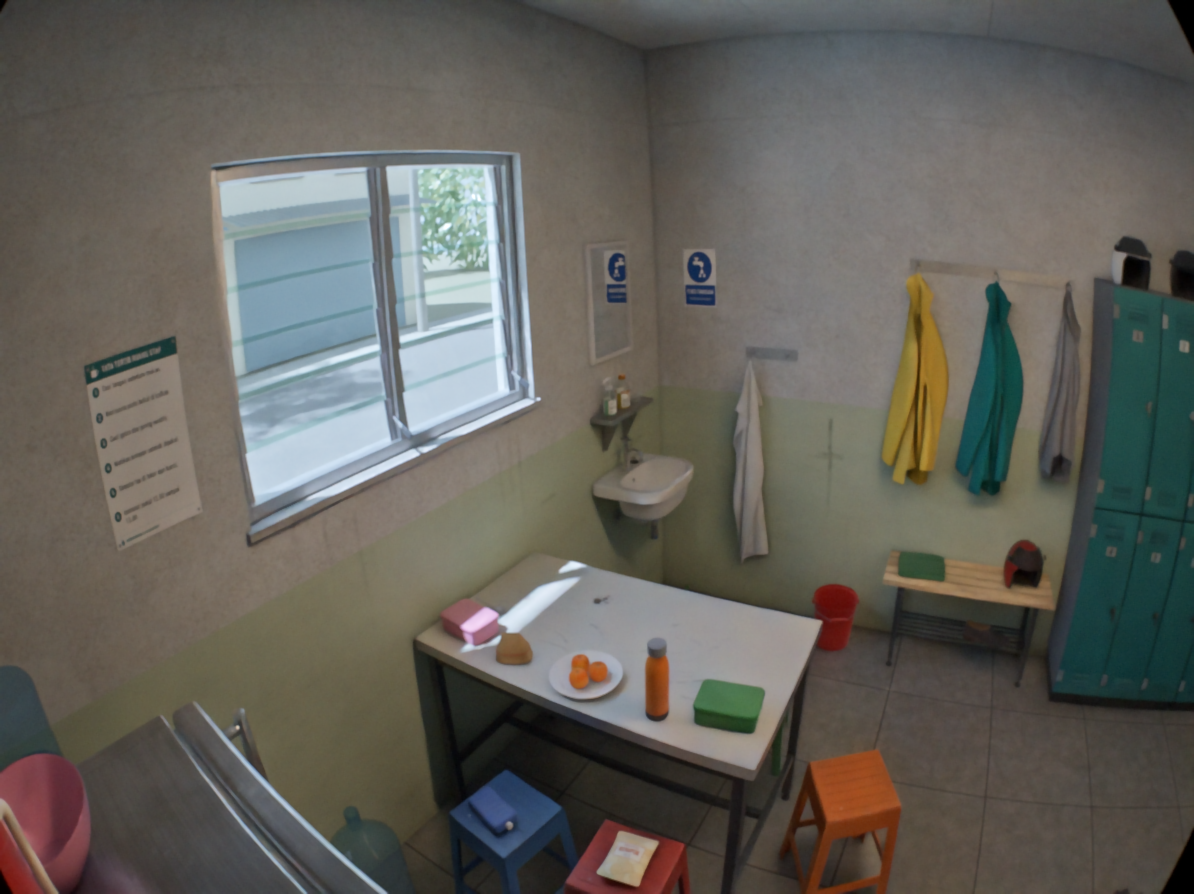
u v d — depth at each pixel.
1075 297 2.337
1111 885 1.327
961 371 2.796
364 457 2.087
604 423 3.137
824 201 3.007
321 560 1.899
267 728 1.717
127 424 1.293
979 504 2.868
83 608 1.180
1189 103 1.586
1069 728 2.203
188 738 0.667
